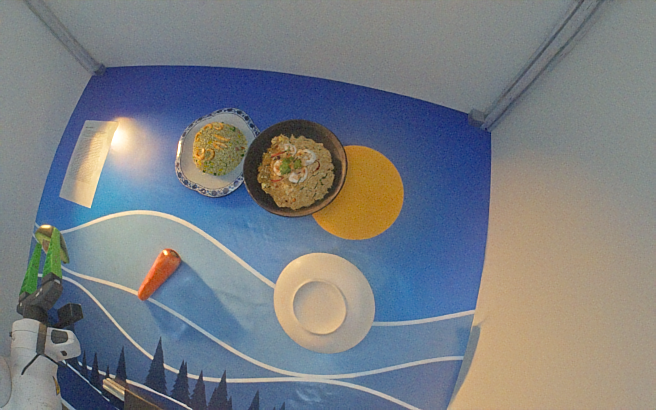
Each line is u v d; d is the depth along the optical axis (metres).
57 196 0.699
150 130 0.750
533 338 0.378
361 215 0.691
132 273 0.648
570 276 0.335
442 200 0.701
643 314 0.163
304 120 0.683
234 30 0.632
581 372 0.233
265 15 0.571
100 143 0.744
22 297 0.269
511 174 0.605
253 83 0.783
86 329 0.598
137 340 0.603
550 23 0.364
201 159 0.658
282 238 0.677
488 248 0.654
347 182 0.711
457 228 0.684
